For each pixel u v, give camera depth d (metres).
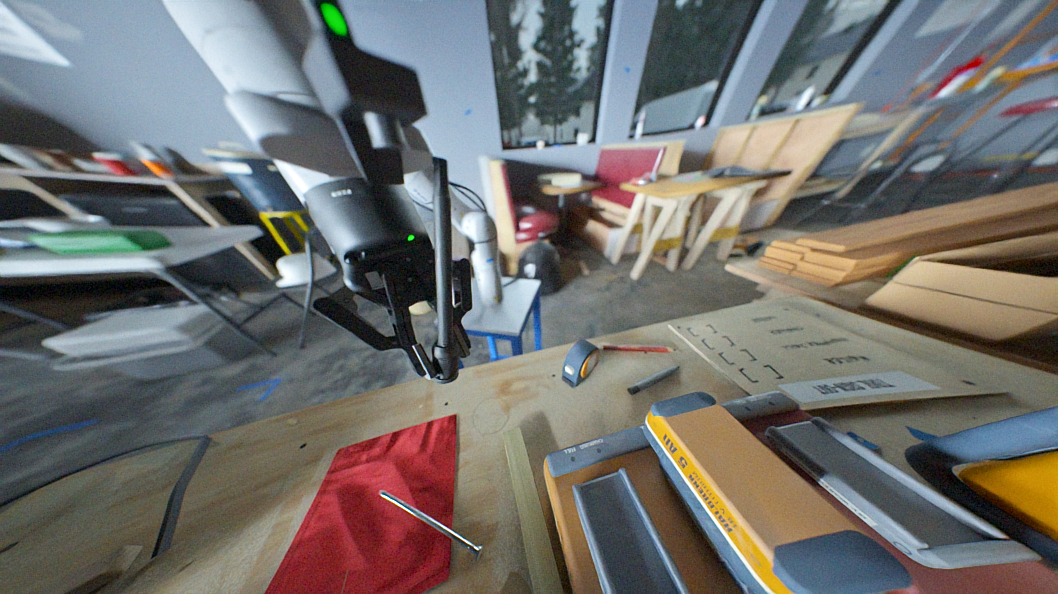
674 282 2.193
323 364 1.594
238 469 0.368
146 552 0.317
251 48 0.155
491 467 0.333
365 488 0.326
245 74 0.156
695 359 0.469
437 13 2.242
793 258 0.764
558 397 0.414
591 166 3.249
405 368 1.513
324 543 0.292
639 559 0.224
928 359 0.462
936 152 4.503
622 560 0.223
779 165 2.972
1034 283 0.497
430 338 1.738
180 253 1.302
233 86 0.161
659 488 0.272
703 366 0.455
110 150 2.262
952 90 3.926
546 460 0.299
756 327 0.528
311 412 0.427
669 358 0.474
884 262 0.690
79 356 1.472
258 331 1.936
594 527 0.239
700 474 0.218
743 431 0.242
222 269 2.462
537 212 2.479
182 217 2.208
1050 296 0.492
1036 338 0.544
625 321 1.771
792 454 0.290
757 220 3.003
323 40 0.093
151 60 2.161
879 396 0.400
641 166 2.441
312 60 0.104
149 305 2.108
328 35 0.094
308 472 0.352
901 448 0.352
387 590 0.259
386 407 0.421
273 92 0.158
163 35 2.113
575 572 0.228
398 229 0.183
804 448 0.294
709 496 0.215
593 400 0.406
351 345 1.729
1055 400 0.412
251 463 0.372
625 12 2.551
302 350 1.721
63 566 0.323
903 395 0.403
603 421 0.376
